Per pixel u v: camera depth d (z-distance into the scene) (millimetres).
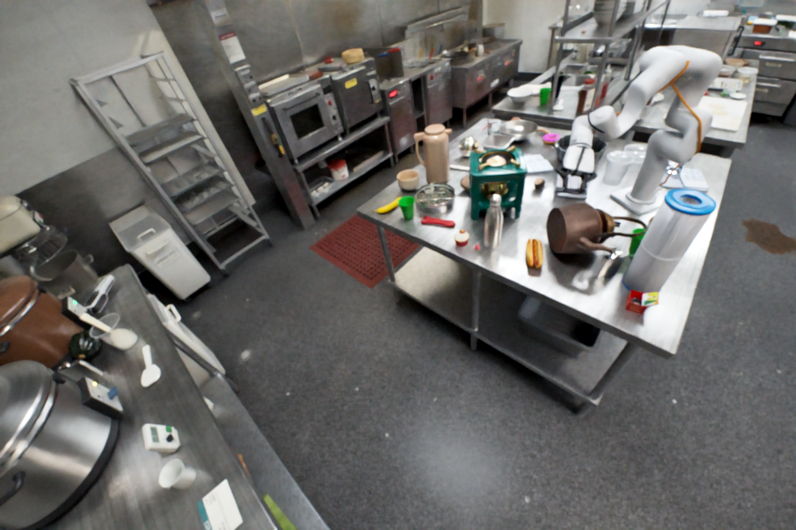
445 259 2210
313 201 3143
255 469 1414
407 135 3723
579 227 1101
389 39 3894
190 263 2516
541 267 1218
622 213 1356
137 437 950
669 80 980
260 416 1861
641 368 1676
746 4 3109
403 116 3552
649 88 988
